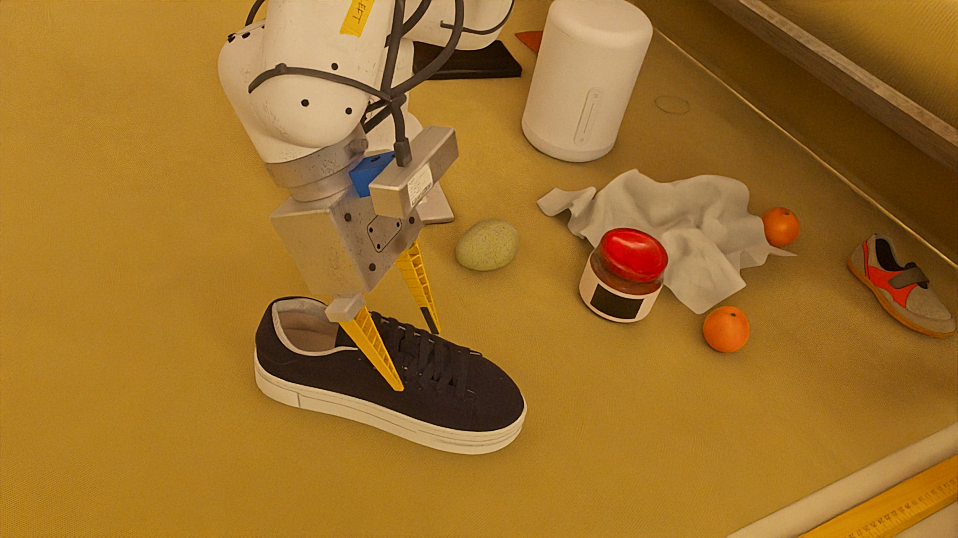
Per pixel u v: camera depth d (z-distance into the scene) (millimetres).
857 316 880
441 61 516
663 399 739
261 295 753
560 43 908
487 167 982
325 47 432
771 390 771
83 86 967
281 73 422
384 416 645
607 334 792
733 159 1097
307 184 508
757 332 832
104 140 894
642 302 779
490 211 914
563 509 632
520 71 1167
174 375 667
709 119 1175
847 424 754
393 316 761
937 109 720
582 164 1024
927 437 763
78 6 1112
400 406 630
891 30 747
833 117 1072
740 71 1206
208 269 768
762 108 1194
